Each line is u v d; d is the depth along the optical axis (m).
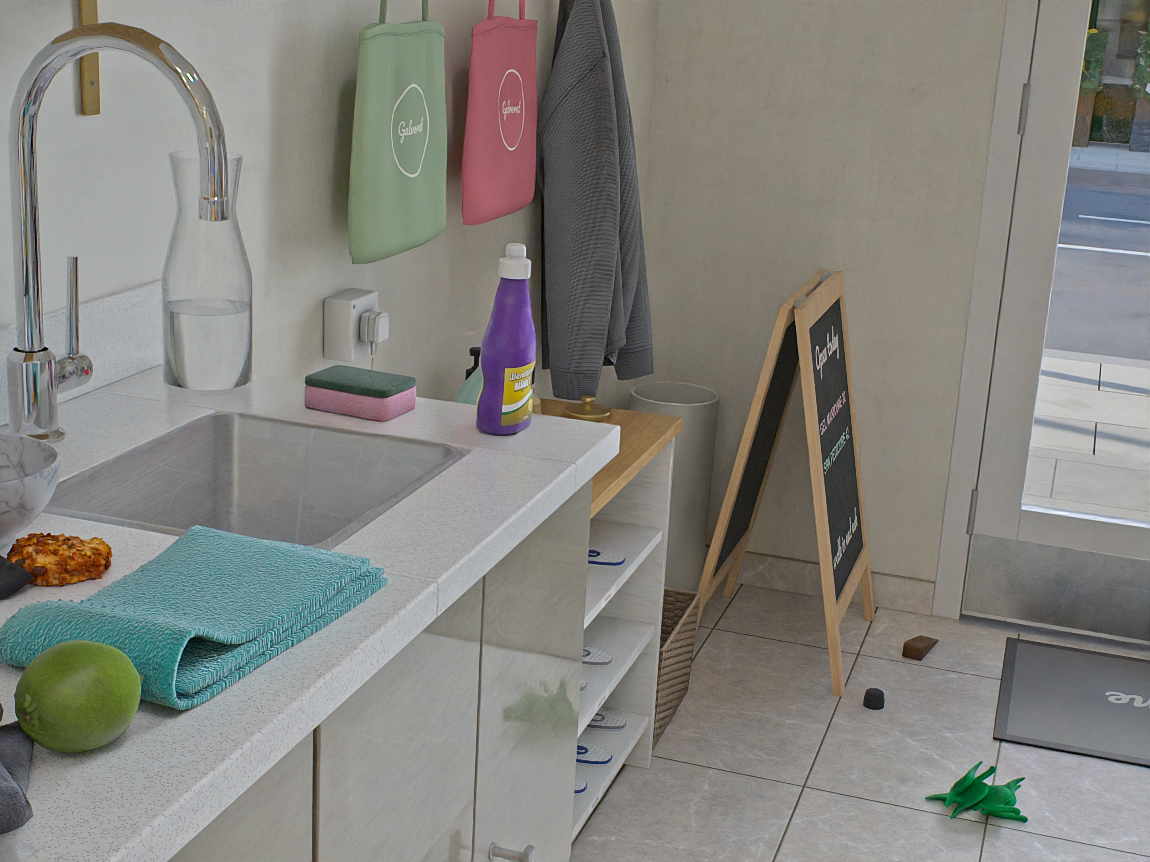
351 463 1.527
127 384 1.643
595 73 2.710
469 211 2.355
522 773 1.523
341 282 2.141
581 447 1.515
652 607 2.720
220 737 0.926
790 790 2.753
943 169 3.305
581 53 2.710
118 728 0.888
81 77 1.540
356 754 1.136
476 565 1.247
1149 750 2.956
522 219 2.782
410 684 1.217
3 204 1.459
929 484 3.477
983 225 3.304
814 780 2.791
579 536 1.598
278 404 1.601
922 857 2.566
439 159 2.200
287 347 2.020
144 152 1.662
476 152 2.340
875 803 2.725
